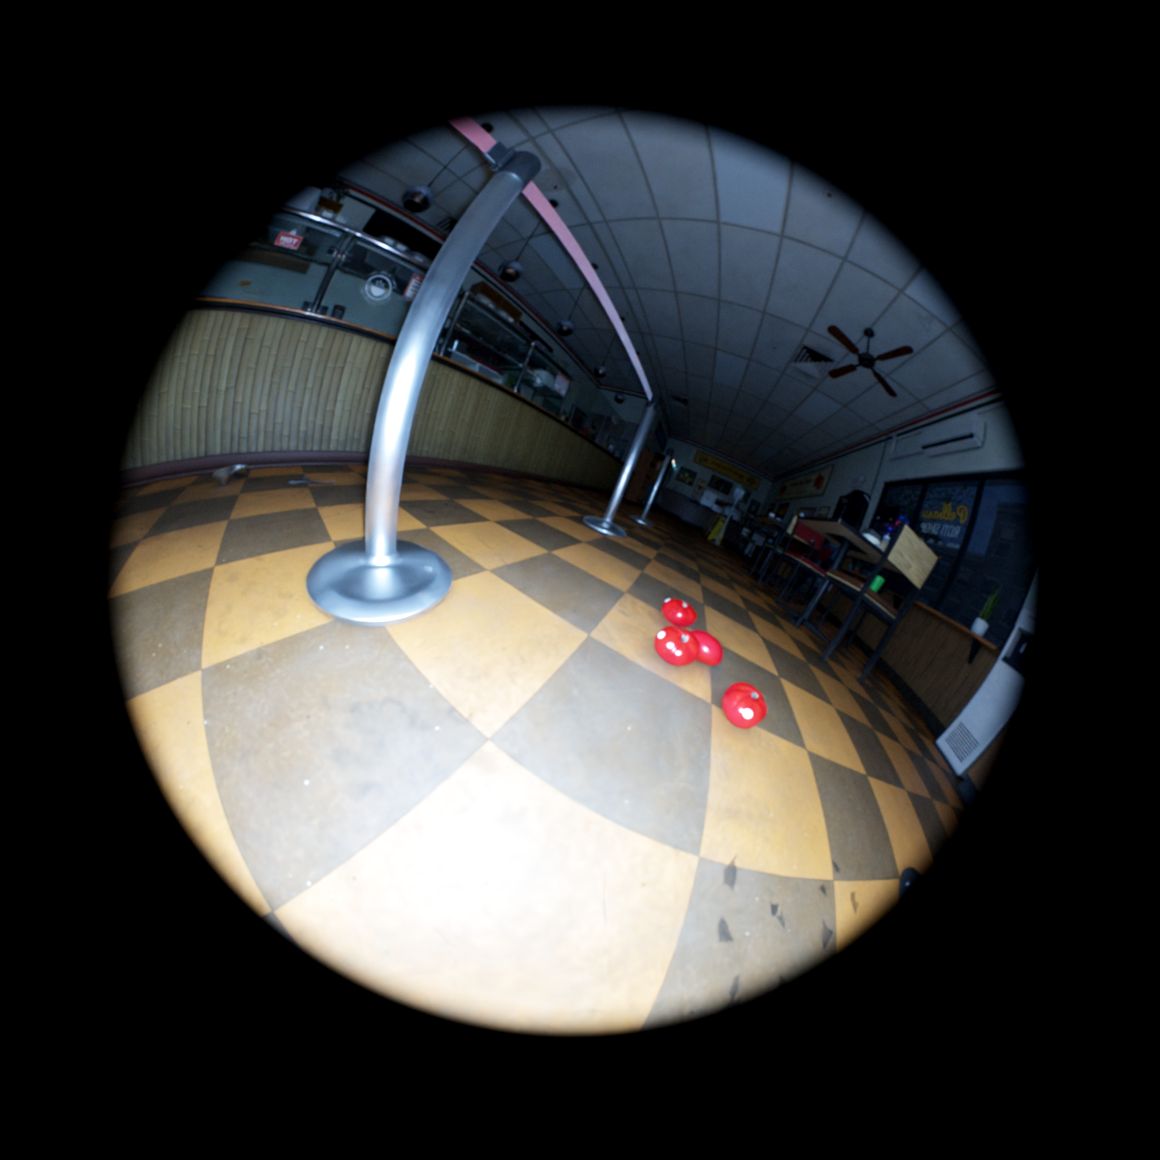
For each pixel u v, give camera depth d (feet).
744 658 2.035
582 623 1.758
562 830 0.543
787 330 4.894
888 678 3.312
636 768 0.839
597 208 2.659
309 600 0.900
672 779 0.808
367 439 3.722
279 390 1.656
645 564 3.792
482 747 0.747
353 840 0.262
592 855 0.474
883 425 5.048
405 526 2.129
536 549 2.768
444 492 3.723
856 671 2.860
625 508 12.166
